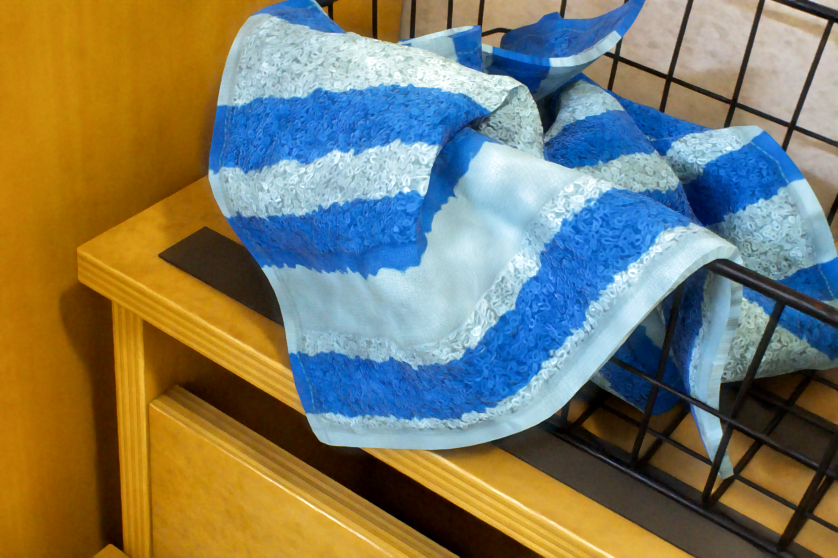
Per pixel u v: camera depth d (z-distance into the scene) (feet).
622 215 1.227
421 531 2.638
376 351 1.413
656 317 1.473
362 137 1.302
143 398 1.841
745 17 1.960
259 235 1.449
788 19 1.921
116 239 1.728
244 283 1.675
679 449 1.515
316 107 1.357
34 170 1.733
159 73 1.858
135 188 1.926
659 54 2.075
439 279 1.269
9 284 1.789
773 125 2.014
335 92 1.351
